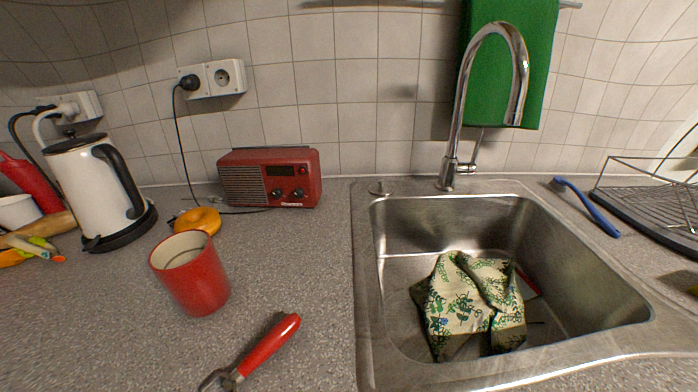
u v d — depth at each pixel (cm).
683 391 18.0
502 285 47.3
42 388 19.3
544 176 64.9
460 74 44.3
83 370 20.7
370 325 27.8
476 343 40.7
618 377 18.9
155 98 52.9
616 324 29.2
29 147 57.0
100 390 19.2
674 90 51.5
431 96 55.3
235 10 44.0
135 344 24.4
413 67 51.8
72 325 25.4
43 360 21.5
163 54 47.5
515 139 61.0
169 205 55.5
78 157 32.5
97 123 54.7
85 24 41.9
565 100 54.4
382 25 47.0
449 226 58.9
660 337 21.7
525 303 46.4
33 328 24.8
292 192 49.2
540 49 42.0
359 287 32.7
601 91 52.3
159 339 25.4
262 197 50.3
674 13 42.9
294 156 46.6
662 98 52.6
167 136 58.6
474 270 49.1
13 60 45.2
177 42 46.4
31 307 27.5
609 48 46.4
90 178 34.7
